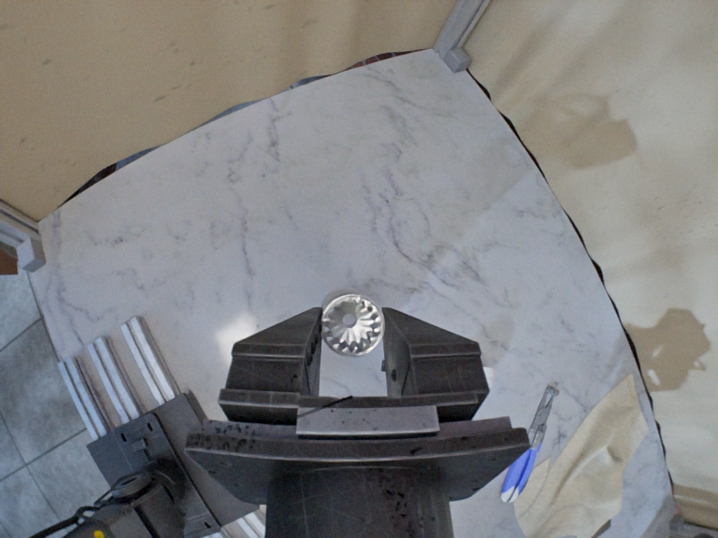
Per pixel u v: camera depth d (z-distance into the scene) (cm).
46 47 22.7
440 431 9.5
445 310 54.0
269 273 49.9
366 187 56.0
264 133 54.6
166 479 32.8
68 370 37.9
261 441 8.6
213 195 50.7
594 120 48.7
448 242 56.7
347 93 59.6
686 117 33.0
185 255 47.9
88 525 18.3
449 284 55.1
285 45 46.6
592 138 50.6
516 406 52.8
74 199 45.5
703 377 44.3
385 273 53.4
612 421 53.0
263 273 49.7
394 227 55.4
